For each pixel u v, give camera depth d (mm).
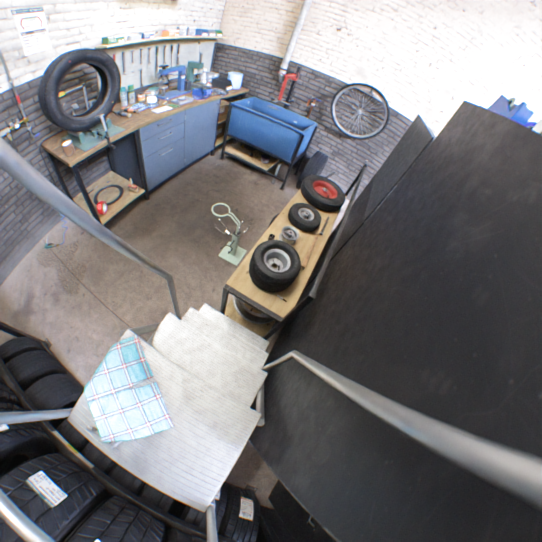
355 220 1441
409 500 135
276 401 807
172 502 620
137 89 1534
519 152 205
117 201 1769
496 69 862
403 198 738
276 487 1038
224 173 2574
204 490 443
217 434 552
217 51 1952
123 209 1789
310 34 1493
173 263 1816
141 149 1549
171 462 464
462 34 808
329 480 270
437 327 289
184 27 1232
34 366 702
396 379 312
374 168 2481
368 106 1932
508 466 55
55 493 195
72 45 640
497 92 1022
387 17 1038
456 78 1191
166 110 1513
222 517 626
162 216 2016
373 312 534
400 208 722
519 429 89
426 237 458
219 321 1454
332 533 167
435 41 1012
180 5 1032
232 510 684
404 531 105
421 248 459
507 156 238
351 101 1971
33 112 751
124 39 958
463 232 325
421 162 706
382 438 250
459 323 248
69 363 1144
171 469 452
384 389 323
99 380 510
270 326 1744
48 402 618
